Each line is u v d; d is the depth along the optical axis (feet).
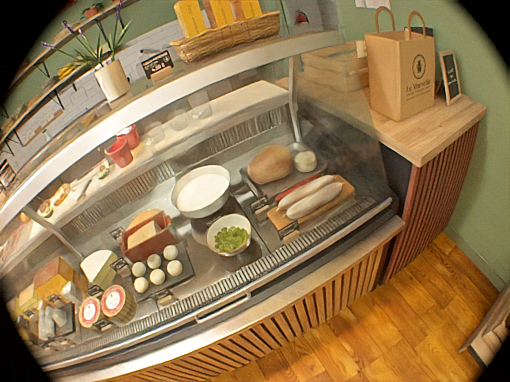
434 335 3.106
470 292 3.318
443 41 2.388
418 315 3.491
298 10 9.998
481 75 2.095
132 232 2.909
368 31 3.691
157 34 6.826
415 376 2.730
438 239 4.364
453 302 3.359
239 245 2.512
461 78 2.494
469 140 2.604
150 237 2.677
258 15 1.822
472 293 3.283
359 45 3.634
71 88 6.288
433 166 2.318
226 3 1.642
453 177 2.874
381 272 3.882
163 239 2.769
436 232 3.876
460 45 2.140
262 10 6.395
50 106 6.125
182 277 2.499
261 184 3.269
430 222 3.299
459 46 2.169
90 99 6.962
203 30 1.727
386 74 2.122
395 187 2.657
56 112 6.394
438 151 2.051
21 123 5.609
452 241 4.204
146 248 2.725
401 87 2.072
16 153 6.014
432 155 2.023
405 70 1.970
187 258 2.663
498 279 2.984
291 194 2.752
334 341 3.676
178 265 2.497
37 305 2.394
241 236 2.693
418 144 2.052
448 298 3.458
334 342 3.663
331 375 3.252
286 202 2.707
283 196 2.898
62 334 2.132
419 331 3.279
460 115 2.244
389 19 3.055
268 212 2.834
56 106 6.285
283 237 2.538
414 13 1.581
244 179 3.337
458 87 2.450
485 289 3.187
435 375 2.574
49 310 2.290
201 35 1.623
